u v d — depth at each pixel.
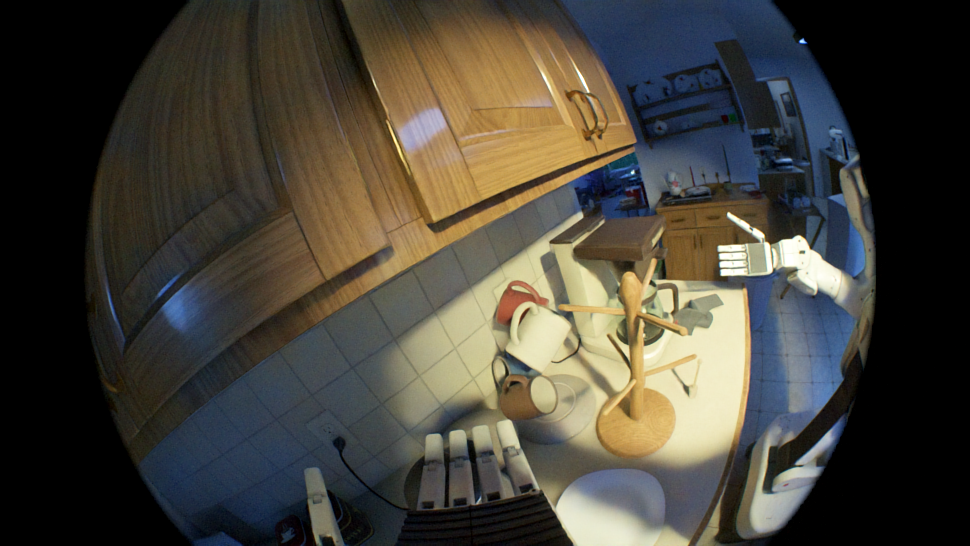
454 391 0.562
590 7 0.831
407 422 0.486
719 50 0.648
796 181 0.618
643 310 0.460
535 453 0.404
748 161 0.964
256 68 0.089
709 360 0.361
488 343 0.624
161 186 0.054
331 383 0.394
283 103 0.113
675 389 0.365
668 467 0.234
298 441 0.331
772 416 0.400
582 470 0.323
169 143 0.050
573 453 0.367
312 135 0.132
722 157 1.161
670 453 0.255
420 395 0.509
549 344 0.354
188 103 0.052
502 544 0.053
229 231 0.105
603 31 1.161
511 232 0.669
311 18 0.114
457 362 0.568
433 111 0.189
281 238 0.125
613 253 0.415
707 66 0.808
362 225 0.160
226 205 0.100
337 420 0.387
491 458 0.136
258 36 0.075
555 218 0.791
